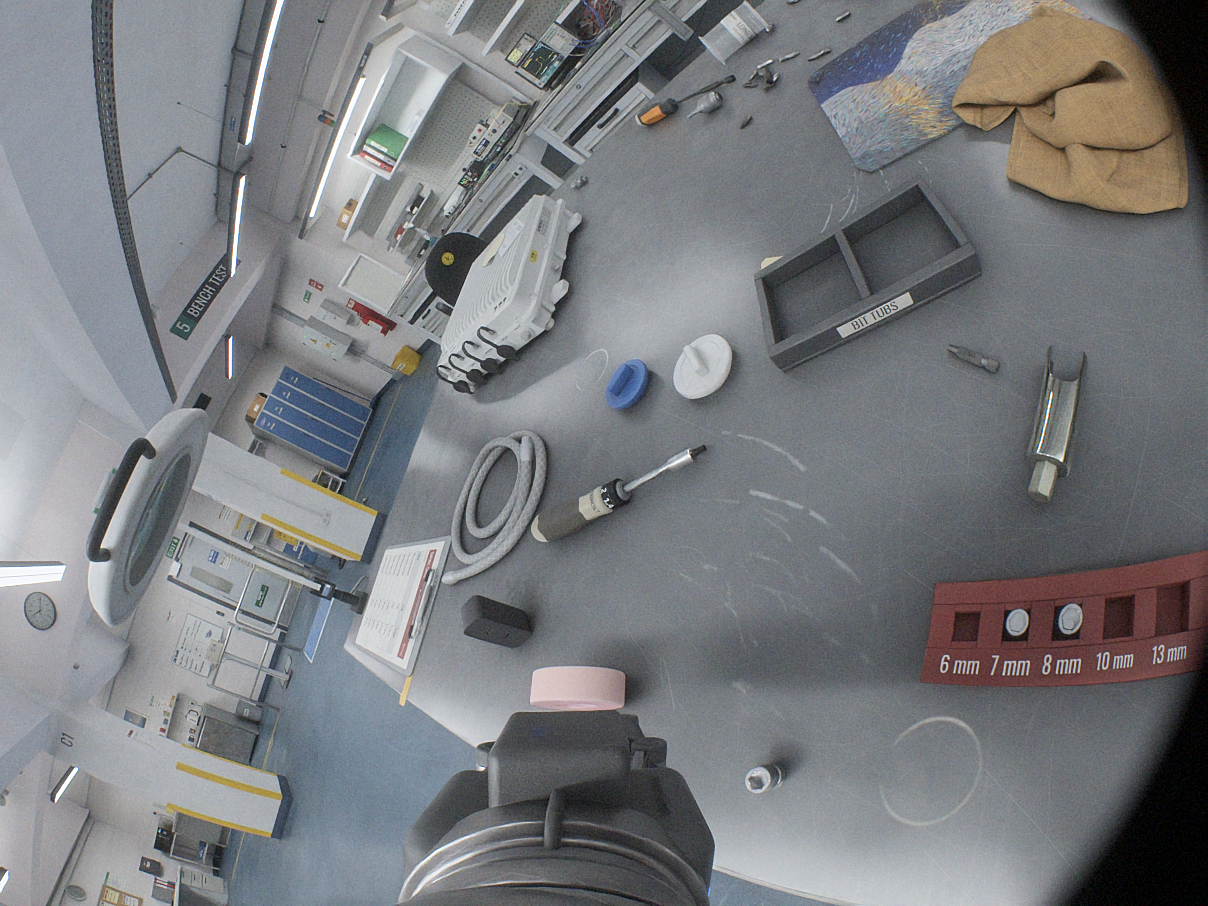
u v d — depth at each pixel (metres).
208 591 6.073
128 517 0.244
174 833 4.108
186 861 3.971
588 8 1.962
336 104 3.305
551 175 2.655
